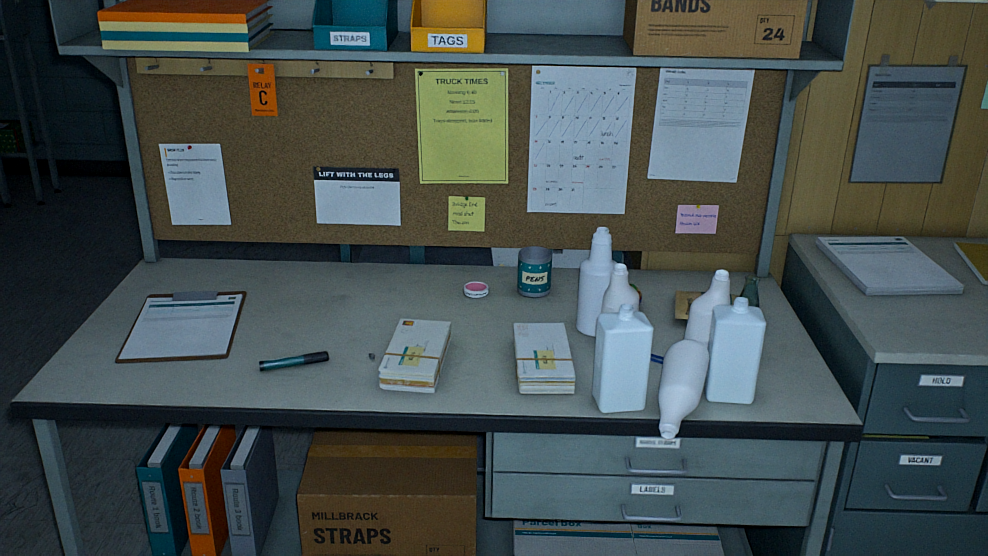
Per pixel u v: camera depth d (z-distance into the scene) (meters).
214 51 1.860
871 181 2.207
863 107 2.131
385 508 2.115
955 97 2.114
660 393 1.685
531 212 2.236
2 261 4.342
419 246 2.327
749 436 1.702
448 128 2.149
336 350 1.918
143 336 1.950
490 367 1.864
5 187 4.952
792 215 2.250
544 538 2.265
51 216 4.880
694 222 2.234
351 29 1.839
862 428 1.689
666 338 1.987
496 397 1.761
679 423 1.654
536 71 2.085
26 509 2.720
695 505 1.806
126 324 2.009
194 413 1.714
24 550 2.561
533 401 1.750
